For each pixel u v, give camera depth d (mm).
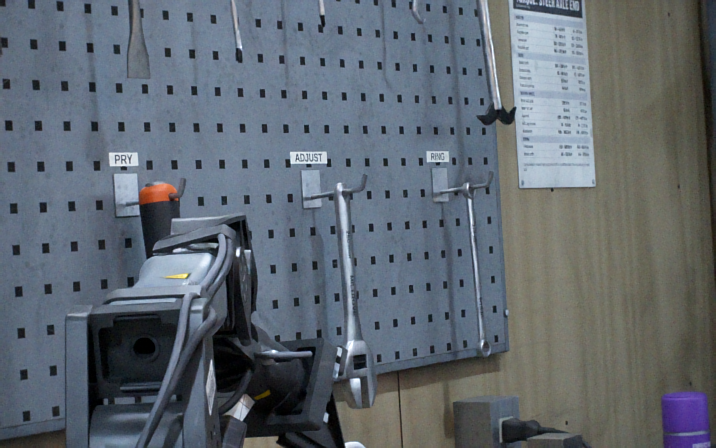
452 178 2289
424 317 2222
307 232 2039
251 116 1968
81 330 1120
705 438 2544
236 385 1421
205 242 1349
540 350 2487
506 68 2450
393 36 2198
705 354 2915
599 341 2626
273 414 1455
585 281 2600
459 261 2293
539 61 2519
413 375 2232
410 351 2194
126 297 1160
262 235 1973
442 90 2281
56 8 1735
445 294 2263
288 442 1477
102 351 1143
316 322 2044
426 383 2255
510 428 2279
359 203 2123
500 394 2396
